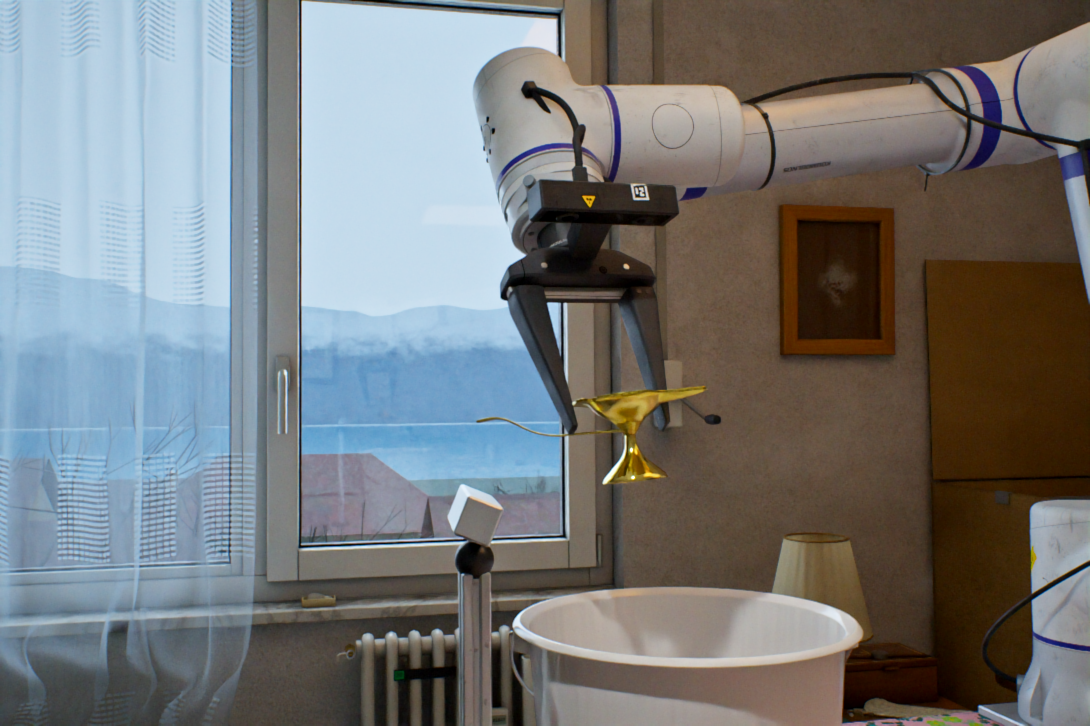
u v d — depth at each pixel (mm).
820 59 2379
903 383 2393
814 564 1955
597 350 2309
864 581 2352
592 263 911
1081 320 2467
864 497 2361
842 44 2393
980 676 2189
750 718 737
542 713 816
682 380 2200
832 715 785
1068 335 2457
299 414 2176
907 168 2417
